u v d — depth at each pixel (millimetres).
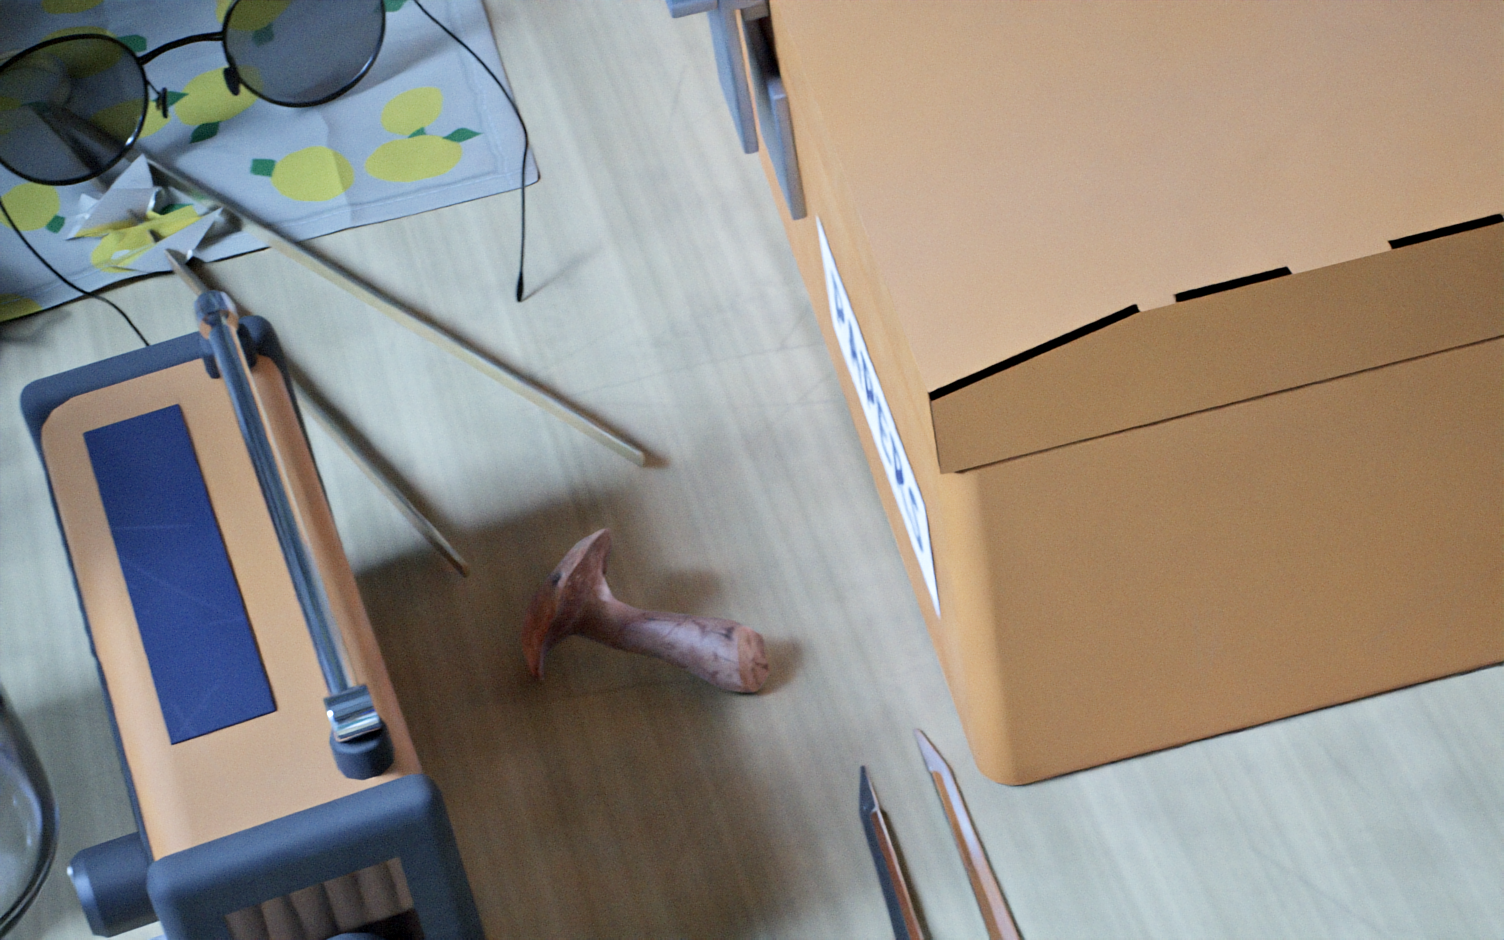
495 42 1018
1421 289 710
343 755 682
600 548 815
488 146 980
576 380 904
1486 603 778
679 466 876
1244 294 699
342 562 740
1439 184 714
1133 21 766
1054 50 762
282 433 768
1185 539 742
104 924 745
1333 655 778
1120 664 763
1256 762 782
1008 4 776
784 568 845
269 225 964
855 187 751
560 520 866
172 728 701
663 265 935
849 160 758
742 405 890
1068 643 755
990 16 775
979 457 712
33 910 792
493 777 806
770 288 922
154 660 716
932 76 768
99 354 934
